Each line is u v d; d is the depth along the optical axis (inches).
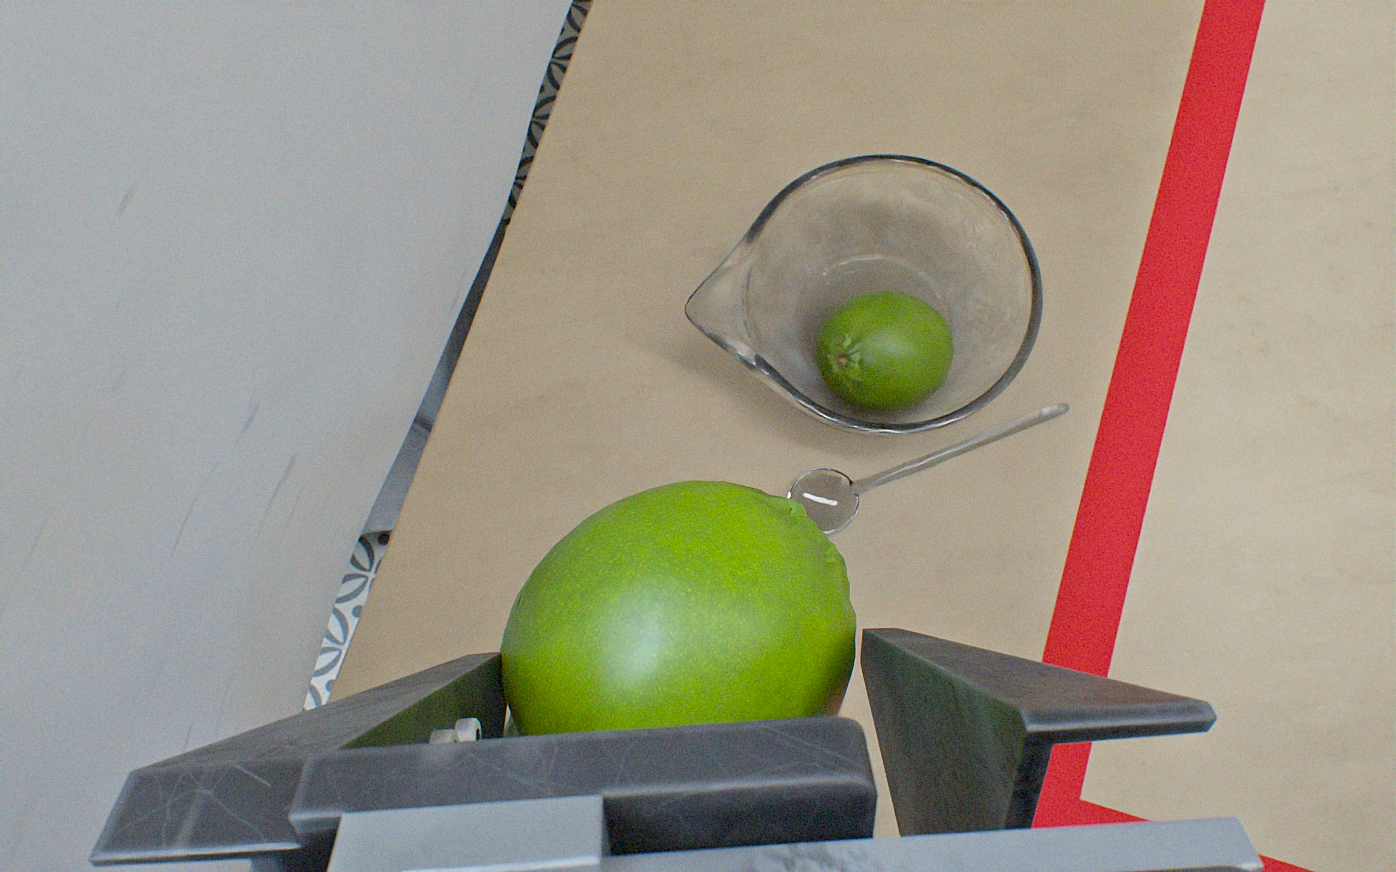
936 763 5.66
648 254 22.21
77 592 12.52
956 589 20.68
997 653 6.00
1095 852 3.65
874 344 18.78
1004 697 4.44
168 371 12.79
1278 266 22.03
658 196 22.48
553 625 7.09
